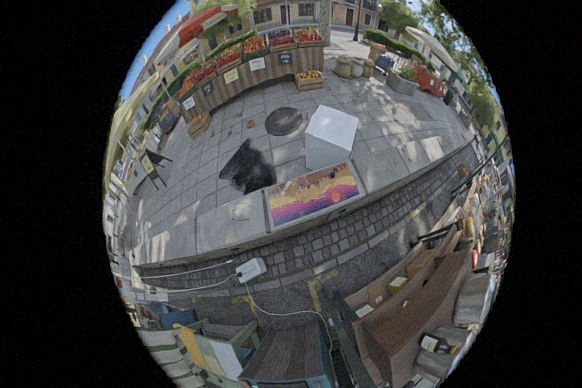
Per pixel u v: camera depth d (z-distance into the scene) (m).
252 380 0.303
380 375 0.323
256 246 1.312
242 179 1.669
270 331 1.019
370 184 1.118
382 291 0.991
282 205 1.060
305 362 0.495
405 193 1.624
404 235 1.415
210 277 1.250
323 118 1.307
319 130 1.244
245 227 0.999
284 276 1.315
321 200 1.071
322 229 1.487
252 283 1.273
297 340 0.789
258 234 0.989
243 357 0.641
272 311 1.161
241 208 1.054
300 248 1.417
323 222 1.397
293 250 1.415
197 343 0.434
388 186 1.154
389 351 0.226
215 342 0.493
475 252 0.401
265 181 1.657
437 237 0.884
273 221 1.016
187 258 0.957
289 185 1.119
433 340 0.124
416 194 1.613
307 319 1.134
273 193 1.096
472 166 1.954
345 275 1.301
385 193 1.450
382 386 0.453
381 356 0.272
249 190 1.605
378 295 0.981
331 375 0.495
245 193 1.620
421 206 1.541
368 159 1.211
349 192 1.092
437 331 0.160
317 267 1.343
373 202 1.591
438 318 0.202
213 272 1.275
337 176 1.144
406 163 1.207
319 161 1.511
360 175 1.154
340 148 1.193
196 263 1.283
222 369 0.377
